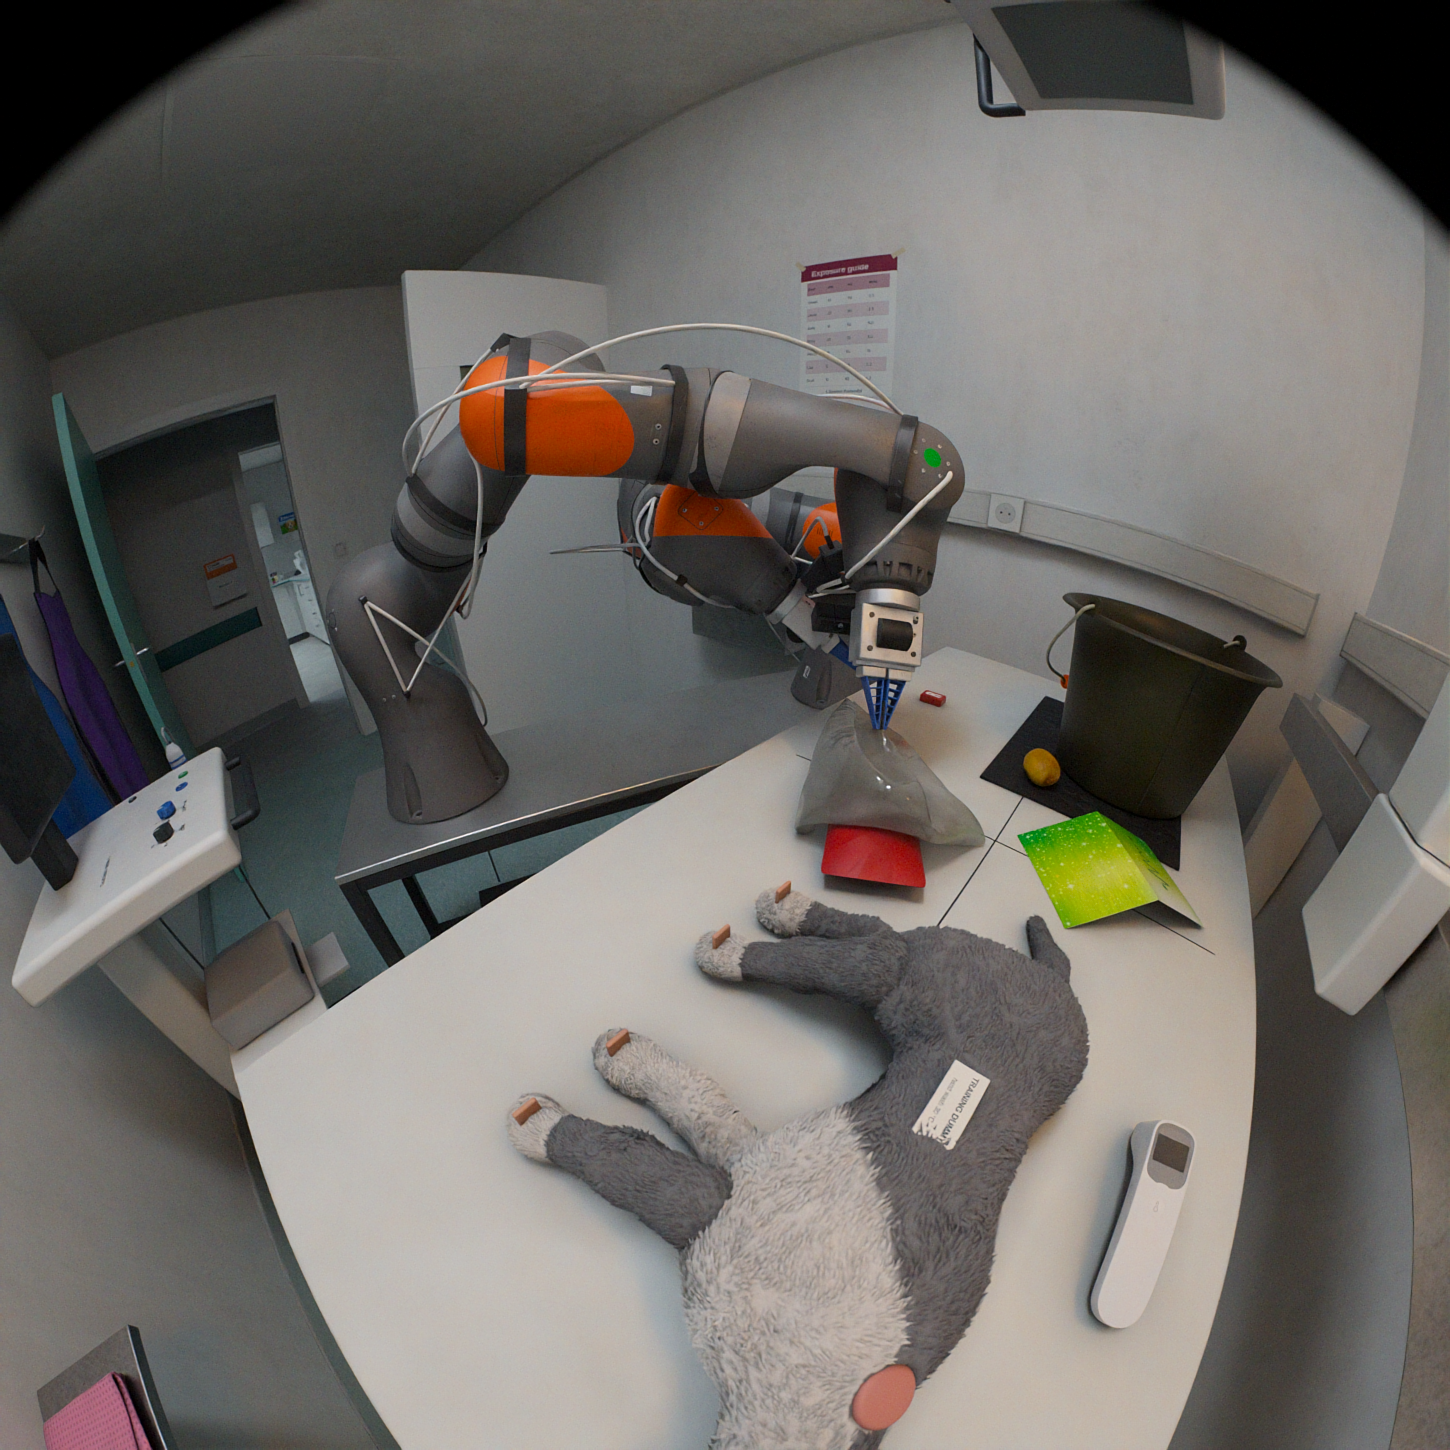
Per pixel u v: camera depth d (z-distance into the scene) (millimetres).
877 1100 248
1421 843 184
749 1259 177
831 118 489
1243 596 695
